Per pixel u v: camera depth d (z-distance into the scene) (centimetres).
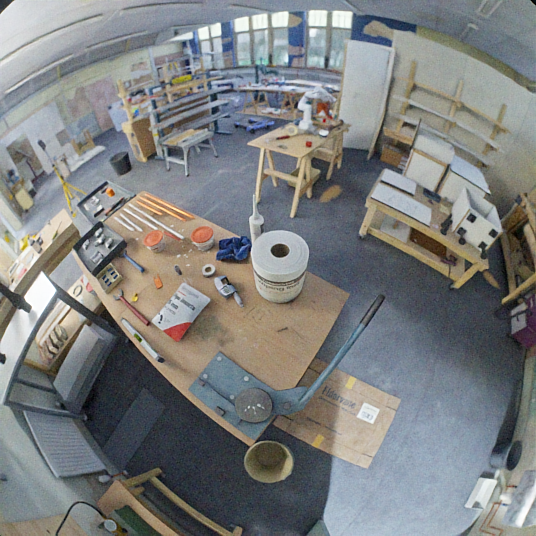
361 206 246.3
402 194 172.3
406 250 187.9
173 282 84.1
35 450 44.5
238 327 73.5
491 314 158.6
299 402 57.6
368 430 118.2
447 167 166.2
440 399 123.0
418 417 118.3
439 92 174.1
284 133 204.9
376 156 332.8
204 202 254.3
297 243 69.0
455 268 168.9
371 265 196.9
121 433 112.5
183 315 71.7
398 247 191.9
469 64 118.1
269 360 67.1
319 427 122.7
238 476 103.6
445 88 177.6
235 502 91.3
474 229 130.6
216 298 79.9
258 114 474.2
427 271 191.9
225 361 66.1
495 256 203.9
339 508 85.5
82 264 91.3
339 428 121.3
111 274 85.5
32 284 84.5
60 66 250.3
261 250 67.6
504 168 193.5
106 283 83.9
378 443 111.6
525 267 145.6
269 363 66.5
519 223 190.3
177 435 118.5
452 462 89.0
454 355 141.7
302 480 101.5
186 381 62.7
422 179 184.3
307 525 78.9
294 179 218.8
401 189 176.2
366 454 108.0
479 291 175.4
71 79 342.9
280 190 263.3
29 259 96.1
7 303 70.6
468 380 126.7
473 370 130.7
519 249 161.5
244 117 461.6
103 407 122.9
